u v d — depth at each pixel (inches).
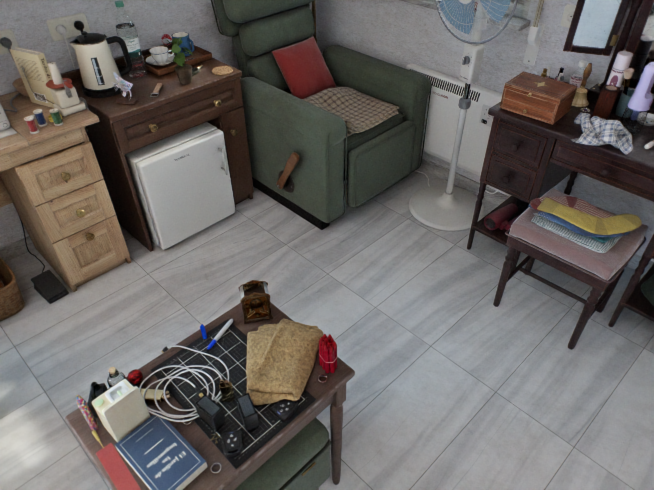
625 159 71.37
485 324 87.32
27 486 67.78
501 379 79.13
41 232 87.92
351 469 68.78
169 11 100.44
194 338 55.56
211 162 98.74
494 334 85.69
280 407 48.49
